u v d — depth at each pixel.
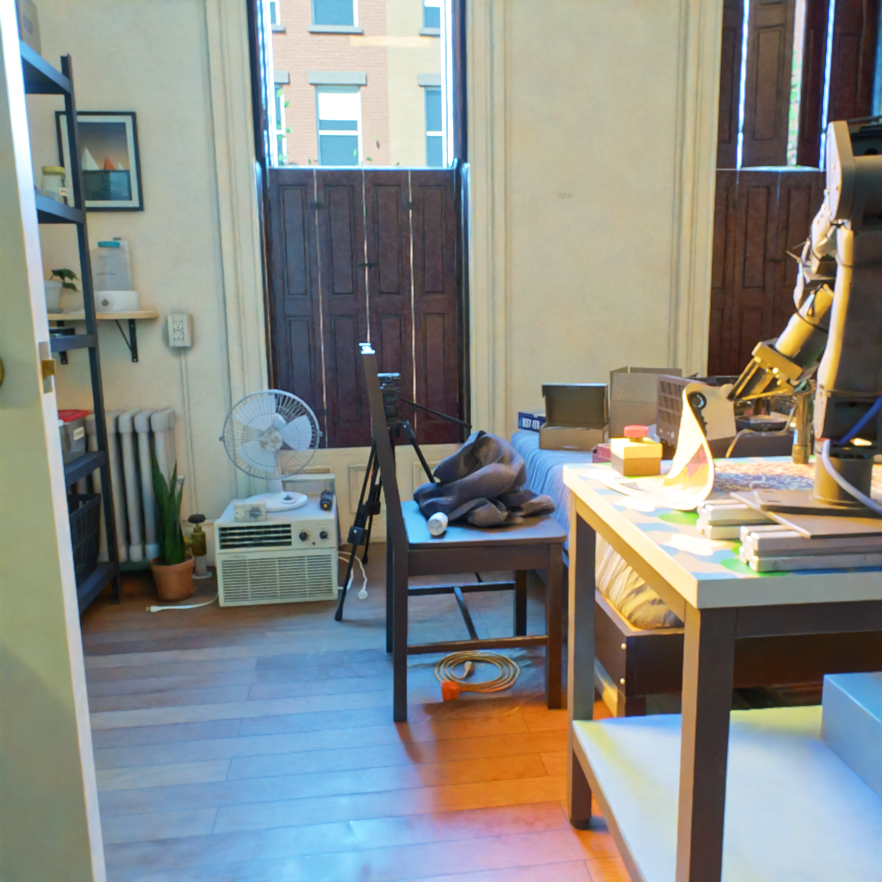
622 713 1.597
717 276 3.293
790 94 3.120
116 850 1.422
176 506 2.632
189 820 1.502
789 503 0.881
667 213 3.016
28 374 0.785
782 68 3.114
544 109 2.891
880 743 1.177
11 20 0.753
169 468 2.773
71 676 0.844
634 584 1.625
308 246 3.062
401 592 1.792
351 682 2.047
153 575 2.910
